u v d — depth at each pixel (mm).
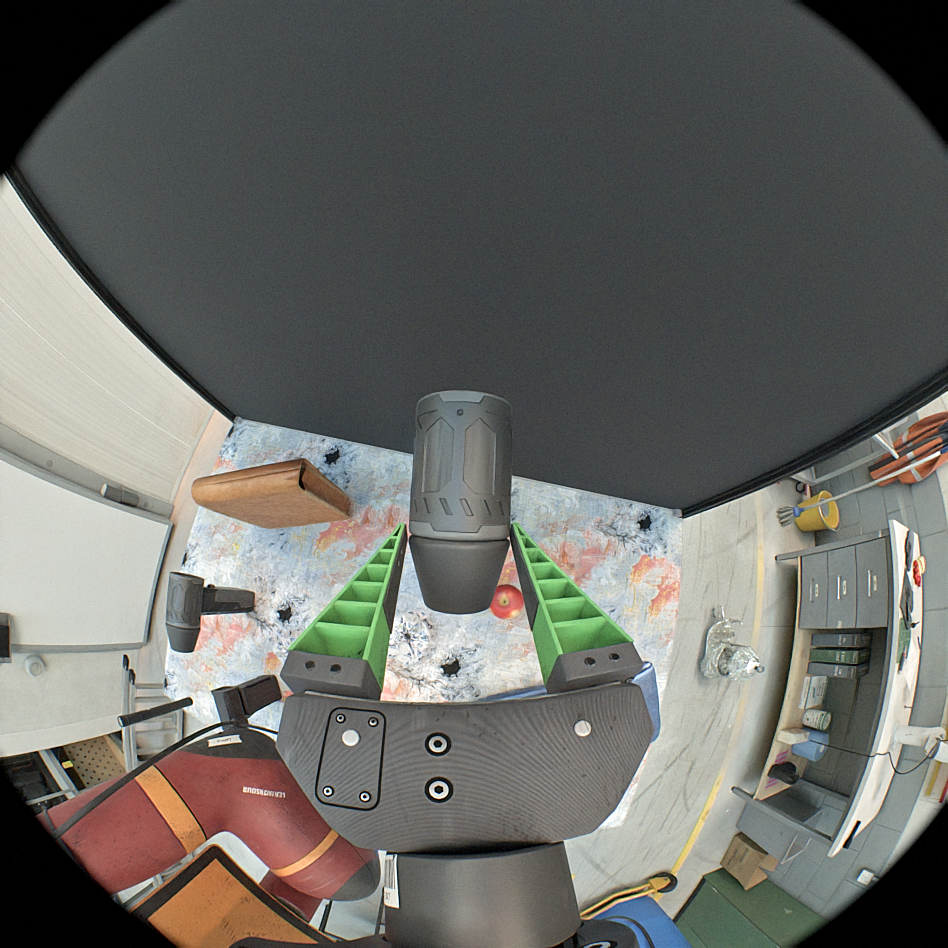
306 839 137
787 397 251
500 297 261
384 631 126
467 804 51
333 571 599
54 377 402
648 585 626
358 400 506
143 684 694
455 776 59
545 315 270
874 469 932
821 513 1271
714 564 1401
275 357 409
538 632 133
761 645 1217
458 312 288
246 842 102
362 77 77
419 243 215
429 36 54
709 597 1333
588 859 738
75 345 472
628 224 163
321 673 87
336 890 99
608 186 140
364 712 75
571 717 77
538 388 384
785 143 54
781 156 64
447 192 167
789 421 284
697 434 383
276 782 179
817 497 1334
